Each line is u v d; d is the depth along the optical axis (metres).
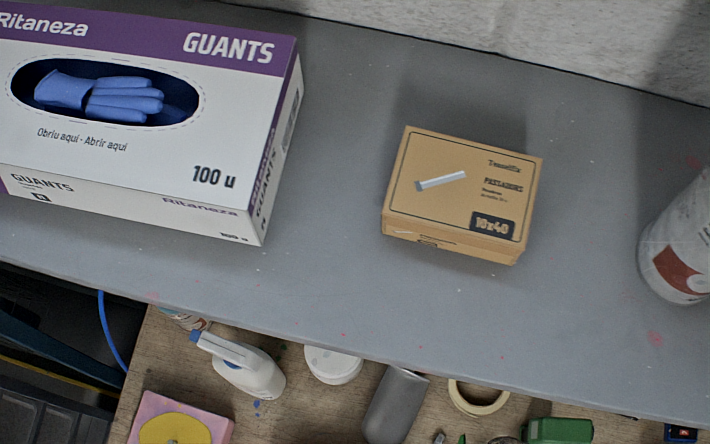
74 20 0.480
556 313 0.480
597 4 0.465
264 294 0.485
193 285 0.487
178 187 0.437
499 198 0.459
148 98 0.456
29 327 1.157
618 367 0.467
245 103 0.456
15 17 0.483
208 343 0.968
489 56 0.545
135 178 0.440
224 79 0.462
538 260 0.492
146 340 1.240
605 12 0.470
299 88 0.517
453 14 0.517
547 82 0.538
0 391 1.256
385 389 1.198
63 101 0.464
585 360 0.469
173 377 1.219
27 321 1.523
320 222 0.502
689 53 0.482
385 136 0.523
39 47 0.473
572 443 1.029
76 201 0.488
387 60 0.544
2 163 0.446
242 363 0.963
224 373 1.053
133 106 0.457
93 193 0.463
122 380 1.640
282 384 1.178
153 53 0.469
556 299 0.483
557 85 0.537
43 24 0.480
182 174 0.440
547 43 0.520
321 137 0.523
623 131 0.524
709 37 0.460
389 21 0.544
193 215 0.462
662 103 0.532
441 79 0.538
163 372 1.222
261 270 0.491
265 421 1.195
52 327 2.158
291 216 0.503
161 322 1.251
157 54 0.469
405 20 0.538
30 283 2.204
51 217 0.504
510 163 0.467
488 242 0.452
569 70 0.544
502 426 1.190
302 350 1.235
